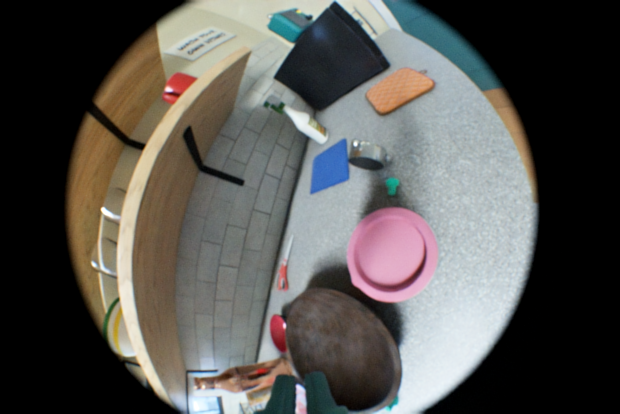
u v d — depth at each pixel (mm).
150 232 124
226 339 330
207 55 267
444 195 126
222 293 358
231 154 394
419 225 107
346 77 332
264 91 450
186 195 277
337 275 249
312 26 164
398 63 207
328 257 286
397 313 130
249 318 404
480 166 76
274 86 478
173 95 131
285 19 166
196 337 261
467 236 87
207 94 145
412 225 121
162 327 126
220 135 365
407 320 113
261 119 453
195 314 285
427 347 68
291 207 502
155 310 117
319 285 278
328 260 283
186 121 134
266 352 335
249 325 399
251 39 370
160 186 133
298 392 145
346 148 335
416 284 89
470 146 88
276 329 289
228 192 393
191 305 284
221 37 265
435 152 143
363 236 174
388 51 241
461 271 81
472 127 79
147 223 113
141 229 98
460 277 80
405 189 185
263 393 173
